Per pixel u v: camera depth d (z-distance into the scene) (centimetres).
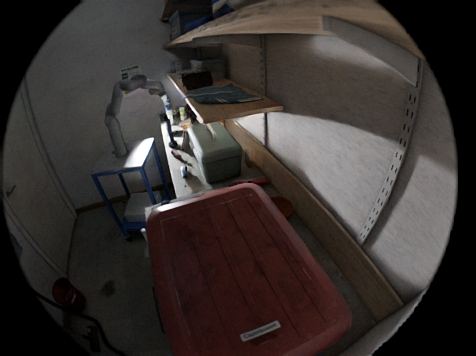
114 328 106.8
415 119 25.5
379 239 41.7
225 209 56.6
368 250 46.2
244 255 44.5
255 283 38.6
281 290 36.5
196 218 54.6
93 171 132.6
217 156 93.2
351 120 44.1
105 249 172.3
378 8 5.8
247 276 40.1
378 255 42.2
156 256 45.5
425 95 21.3
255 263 42.6
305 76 55.1
